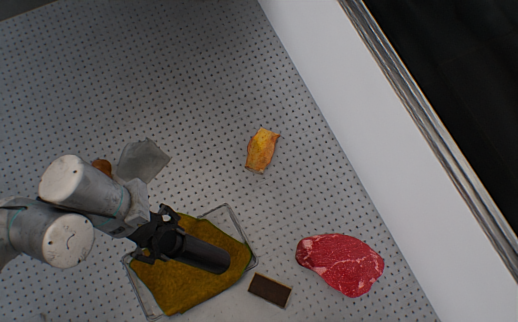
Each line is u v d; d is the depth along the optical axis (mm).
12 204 874
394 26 1321
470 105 1147
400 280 1439
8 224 842
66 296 1417
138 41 1699
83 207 831
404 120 1071
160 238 1047
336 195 1522
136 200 912
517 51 931
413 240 1329
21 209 851
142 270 1436
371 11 1407
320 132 1591
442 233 1137
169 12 1739
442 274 1241
